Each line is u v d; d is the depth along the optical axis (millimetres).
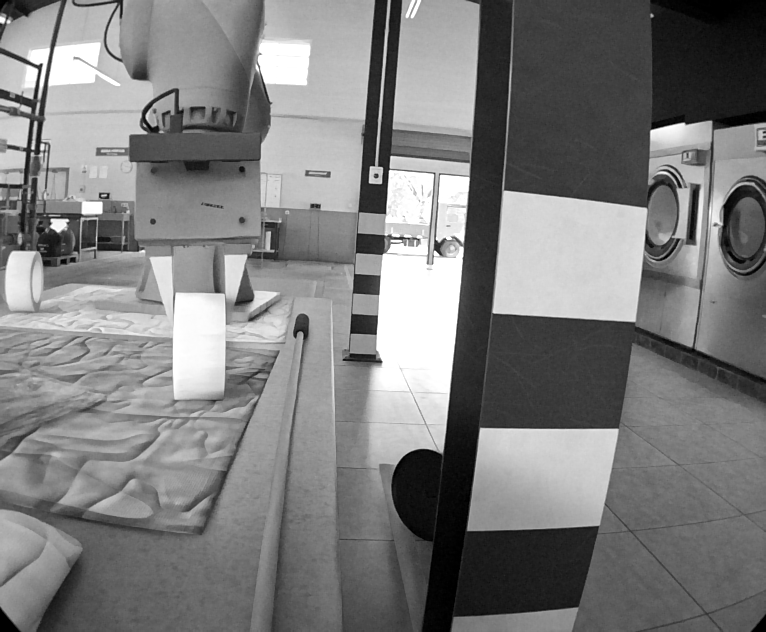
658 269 5733
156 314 1021
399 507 2022
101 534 312
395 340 5314
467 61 13303
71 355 692
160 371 667
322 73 13039
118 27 12337
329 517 372
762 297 4050
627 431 3170
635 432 3156
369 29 12976
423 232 18821
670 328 5448
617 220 723
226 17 547
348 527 1985
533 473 764
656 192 6216
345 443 2777
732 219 4546
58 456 403
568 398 753
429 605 994
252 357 770
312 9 12773
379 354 4639
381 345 5057
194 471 413
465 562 776
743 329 4285
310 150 13286
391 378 4016
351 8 12855
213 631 244
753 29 3813
